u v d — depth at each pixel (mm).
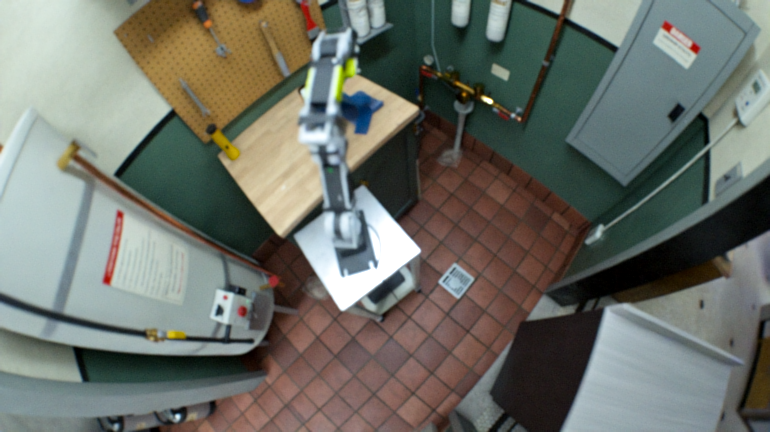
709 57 396
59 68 269
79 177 334
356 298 811
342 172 647
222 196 1155
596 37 764
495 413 1288
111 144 569
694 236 509
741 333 1119
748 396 752
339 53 534
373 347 1496
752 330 1082
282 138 998
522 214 1772
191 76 686
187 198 987
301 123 525
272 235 1650
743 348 1051
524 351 1205
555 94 1134
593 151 1078
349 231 727
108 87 461
